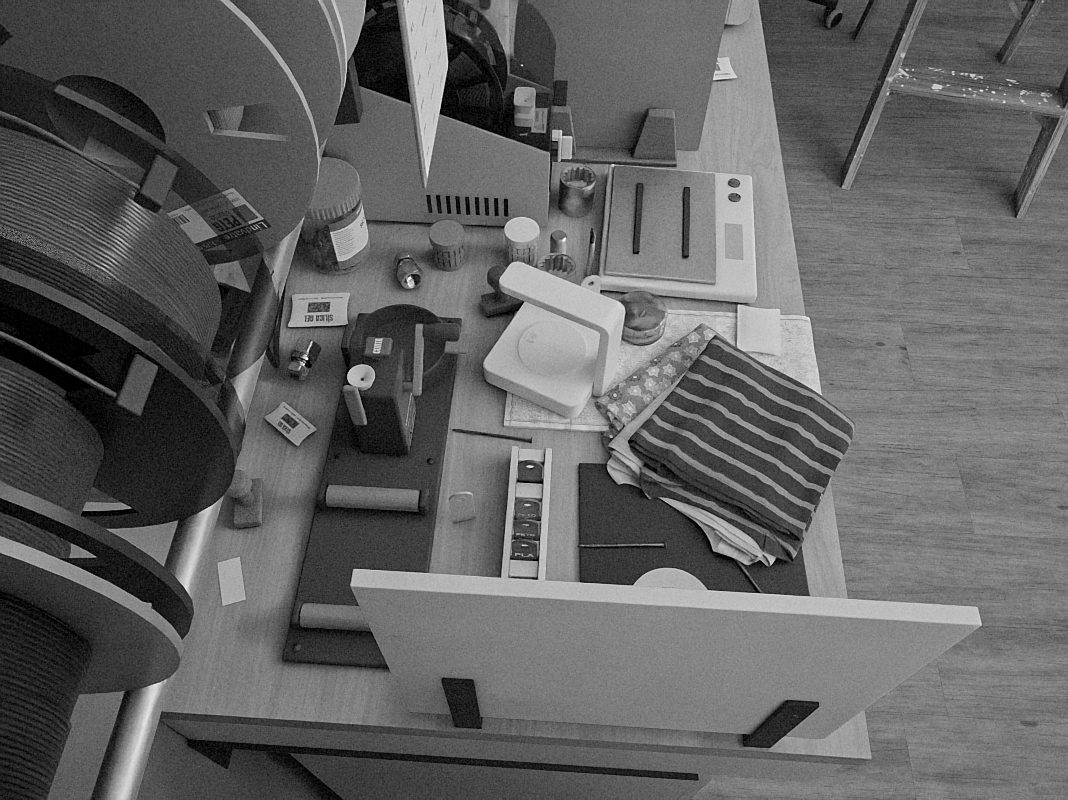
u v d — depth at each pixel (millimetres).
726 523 844
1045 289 2059
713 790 1443
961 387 1900
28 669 250
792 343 983
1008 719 1508
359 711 762
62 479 296
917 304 2031
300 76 449
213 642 795
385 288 1034
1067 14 2685
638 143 1131
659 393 932
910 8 1982
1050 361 1940
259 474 893
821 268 2093
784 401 906
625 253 1030
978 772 1460
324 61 440
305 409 938
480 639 549
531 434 921
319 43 431
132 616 258
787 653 533
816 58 2556
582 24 1023
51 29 364
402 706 764
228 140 409
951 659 1566
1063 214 2199
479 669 608
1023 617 1610
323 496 842
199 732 831
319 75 447
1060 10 2697
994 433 1834
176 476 346
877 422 1848
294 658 778
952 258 2113
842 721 666
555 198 1121
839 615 474
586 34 1033
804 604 477
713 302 1024
